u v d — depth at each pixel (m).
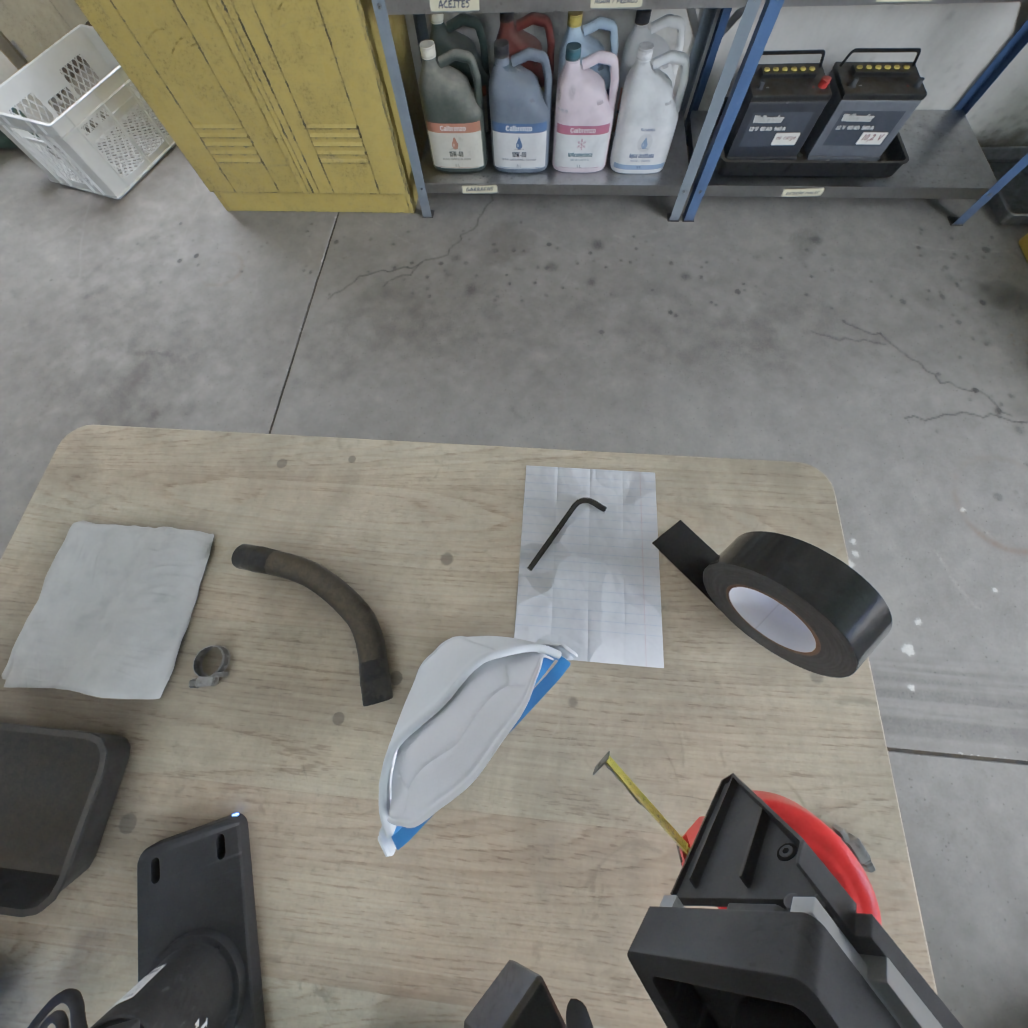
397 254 1.437
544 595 0.331
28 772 0.300
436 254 1.429
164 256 1.484
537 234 1.440
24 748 0.306
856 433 1.127
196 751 0.304
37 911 0.251
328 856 0.279
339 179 1.389
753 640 0.313
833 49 1.285
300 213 1.531
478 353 1.275
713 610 0.322
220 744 0.305
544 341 1.280
